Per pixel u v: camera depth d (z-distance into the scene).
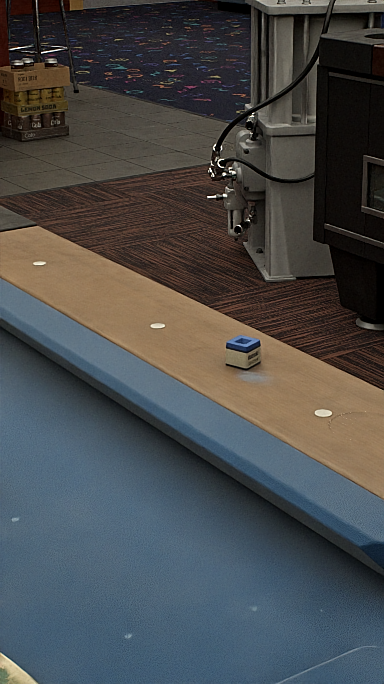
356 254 3.308
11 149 5.817
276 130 3.700
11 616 0.785
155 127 6.283
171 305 1.219
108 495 0.937
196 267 4.025
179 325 1.164
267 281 3.864
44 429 1.050
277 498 0.868
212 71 8.061
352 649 0.747
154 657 0.741
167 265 4.049
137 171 5.349
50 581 0.823
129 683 0.718
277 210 3.794
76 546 0.866
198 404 0.992
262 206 4.133
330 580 0.820
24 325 1.177
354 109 3.193
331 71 3.238
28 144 5.922
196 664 0.734
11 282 1.300
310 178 3.750
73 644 0.755
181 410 0.980
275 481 0.866
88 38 9.802
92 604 0.796
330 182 3.337
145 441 1.025
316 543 0.865
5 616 0.785
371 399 0.995
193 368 1.062
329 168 3.328
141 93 7.277
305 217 3.814
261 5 3.678
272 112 3.704
